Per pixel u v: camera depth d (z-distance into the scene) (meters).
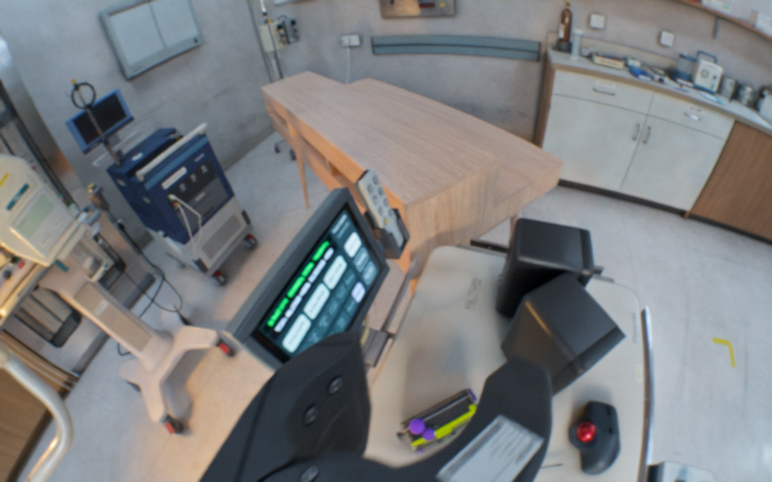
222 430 1.116
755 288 0.990
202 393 1.252
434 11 1.891
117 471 0.921
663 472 0.250
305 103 1.190
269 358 0.357
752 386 0.665
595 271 0.594
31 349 1.014
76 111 1.380
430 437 0.342
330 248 0.461
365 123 0.947
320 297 0.440
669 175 1.405
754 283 1.014
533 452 0.060
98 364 1.383
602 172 1.673
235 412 1.178
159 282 1.840
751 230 1.175
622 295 0.504
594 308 0.330
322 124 0.994
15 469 0.735
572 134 1.621
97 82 1.454
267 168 2.694
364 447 0.137
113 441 1.036
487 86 2.189
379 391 0.472
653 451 0.726
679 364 0.932
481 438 0.067
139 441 1.053
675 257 1.342
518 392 0.086
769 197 0.966
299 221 2.073
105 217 1.423
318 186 2.344
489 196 0.791
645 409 0.364
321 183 2.368
